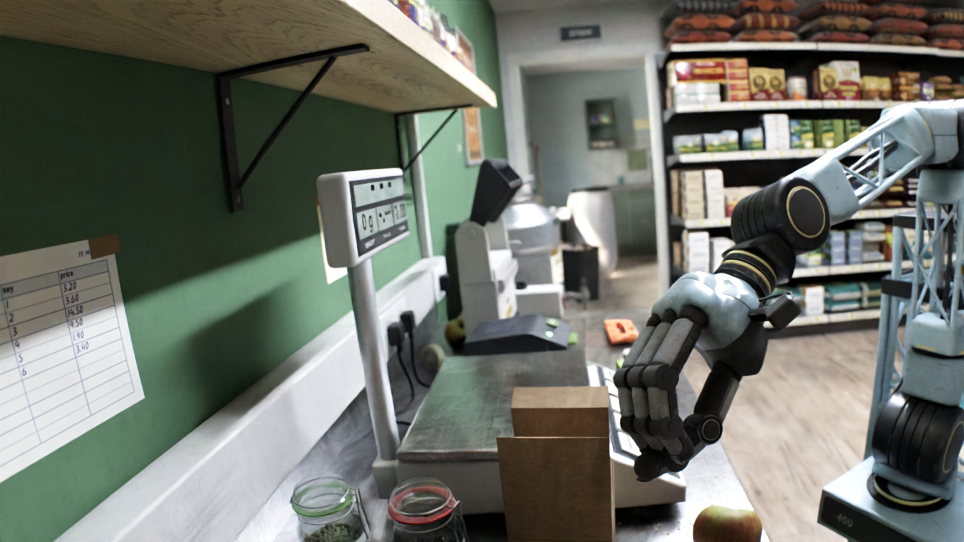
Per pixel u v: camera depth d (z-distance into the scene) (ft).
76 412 1.274
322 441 2.691
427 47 2.344
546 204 24.771
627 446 2.188
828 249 11.507
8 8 0.894
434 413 2.449
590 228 19.770
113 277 1.480
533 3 12.301
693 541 1.781
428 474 2.151
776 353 11.163
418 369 4.089
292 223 2.715
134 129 1.585
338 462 2.779
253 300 2.310
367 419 3.288
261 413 1.942
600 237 19.827
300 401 2.254
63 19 1.052
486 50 10.802
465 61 8.091
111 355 1.444
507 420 2.321
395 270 4.343
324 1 1.411
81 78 1.331
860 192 2.063
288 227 2.671
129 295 1.553
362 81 2.797
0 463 0.998
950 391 2.412
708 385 1.655
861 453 6.957
